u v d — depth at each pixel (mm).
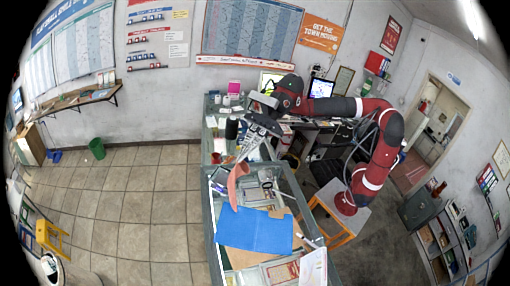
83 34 633
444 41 984
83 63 866
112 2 612
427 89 2803
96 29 714
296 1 1259
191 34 1276
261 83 1542
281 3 1253
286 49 1661
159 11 972
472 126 890
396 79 2207
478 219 603
